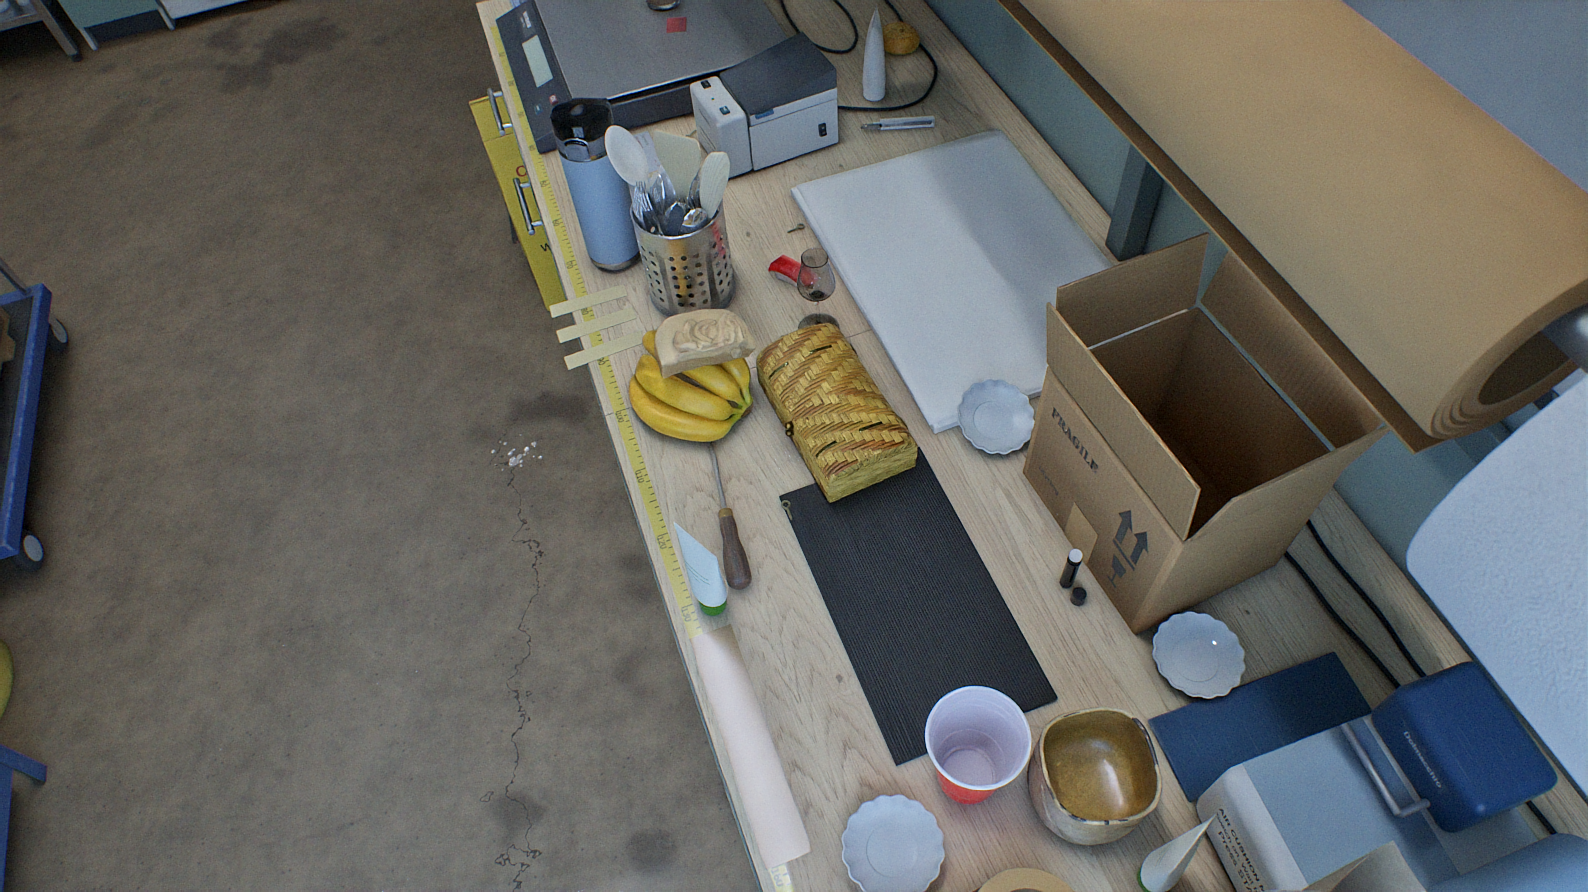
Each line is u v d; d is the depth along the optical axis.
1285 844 0.809
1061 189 1.481
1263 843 0.815
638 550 2.121
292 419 2.364
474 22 3.393
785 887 0.914
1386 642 1.038
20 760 1.793
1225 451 1.106
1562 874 0.692
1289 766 0.848
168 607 2.068
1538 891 0.685
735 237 1.439
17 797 1.828
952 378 1.254
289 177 2.921
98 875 1.740
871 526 1.140
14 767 1.771
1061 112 1.489
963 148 1.525
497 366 2.443
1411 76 0.510
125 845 1.772
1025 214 1.432
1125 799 0.934
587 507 2.190
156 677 1.972
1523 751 0.778
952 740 0.974
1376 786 0.821
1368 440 0.846
